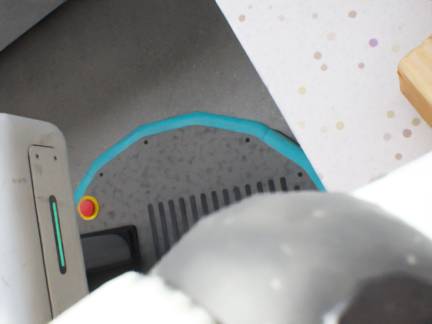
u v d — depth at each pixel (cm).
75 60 148.7
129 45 143.8
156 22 141.7
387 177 5.5
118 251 105.7
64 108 149.0
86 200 114.7
